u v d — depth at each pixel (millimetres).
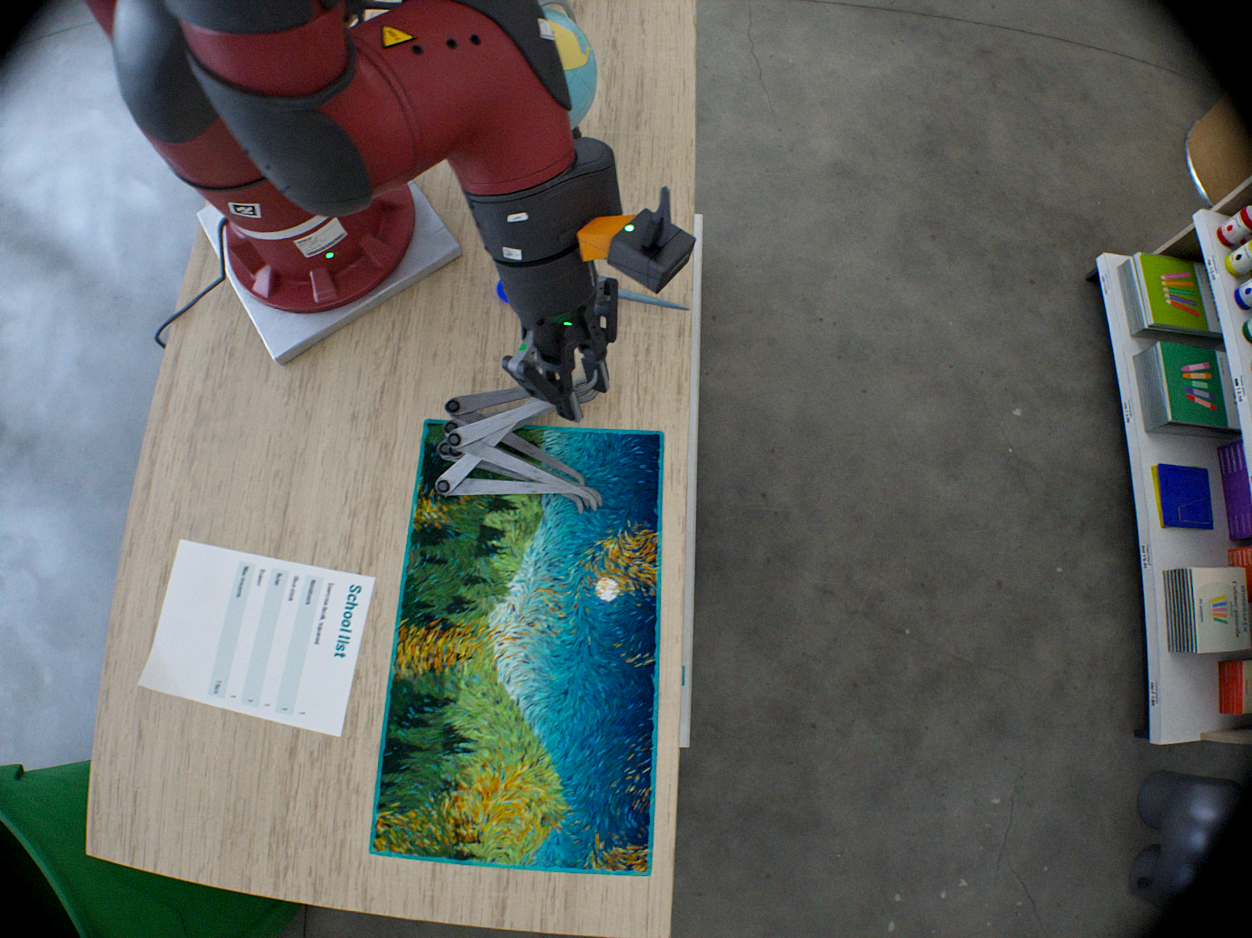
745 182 1786
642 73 728
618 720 558
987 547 1532
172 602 584
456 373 638
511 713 560
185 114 363
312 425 626
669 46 739
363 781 546
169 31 308
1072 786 1389
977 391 1631
